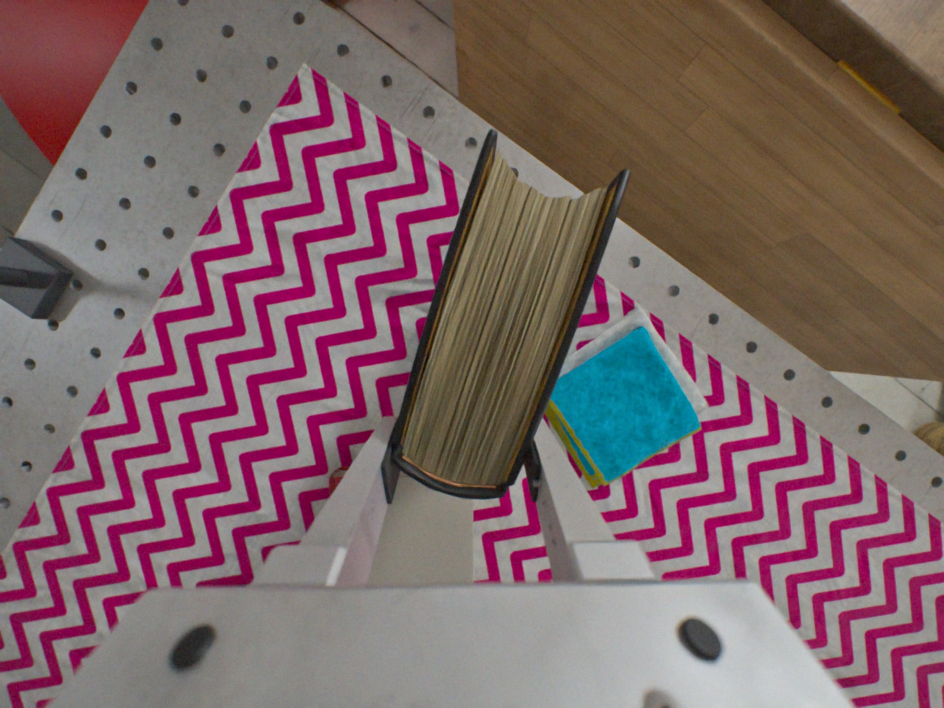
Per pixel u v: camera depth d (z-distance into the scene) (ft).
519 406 0.417
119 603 1.118
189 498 1.090
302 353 1.053
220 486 1.086
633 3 0.982
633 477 1.083
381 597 0.202
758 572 1.107
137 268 1.036
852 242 1.182
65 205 1.022
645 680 0.165
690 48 0.988
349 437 1.073
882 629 1.122
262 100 0.997
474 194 0.393
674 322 1.047
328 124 0.999
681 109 1.163
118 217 1.024
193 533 1.099
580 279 0.410
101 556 1.105
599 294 1.037
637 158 1.480
